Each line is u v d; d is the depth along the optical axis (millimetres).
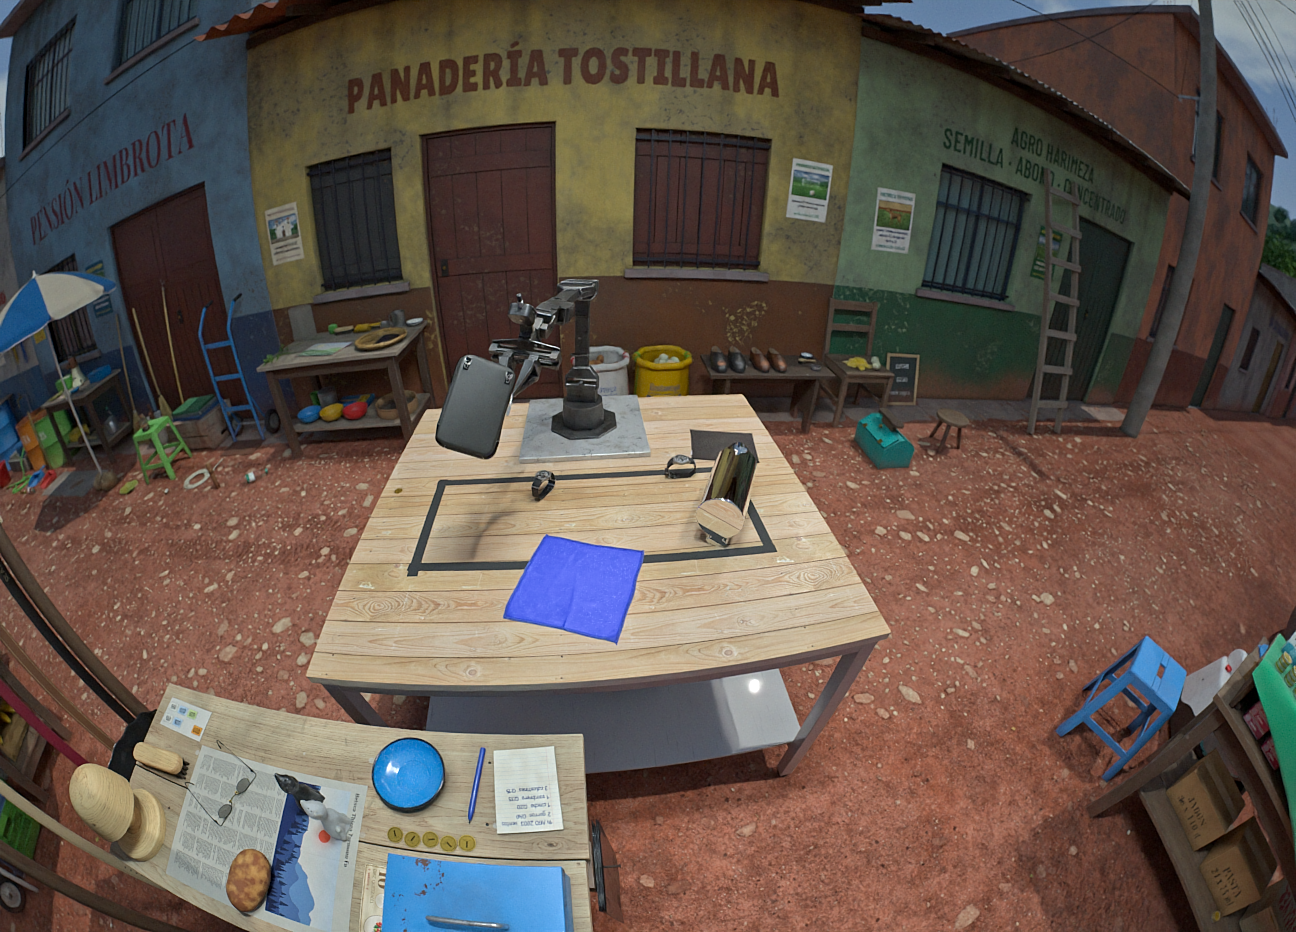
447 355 3228
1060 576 2055
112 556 1617
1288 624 984
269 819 454
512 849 531
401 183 2451
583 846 550
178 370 2745
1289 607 1396
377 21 1786
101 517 1861
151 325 2454
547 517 1120
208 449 2719
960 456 3111
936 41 2142
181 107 1587
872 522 2458
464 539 1034
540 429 1437
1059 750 1232
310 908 354
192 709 561
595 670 778
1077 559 2155
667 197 2814
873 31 2190
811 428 3335
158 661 1228
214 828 390
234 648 1432
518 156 2560
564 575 964
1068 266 3011
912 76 2400
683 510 1168
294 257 2523
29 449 1940
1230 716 537
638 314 3216
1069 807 1016
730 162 2769
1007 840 991
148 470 2402
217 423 2765
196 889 277
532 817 577
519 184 2671
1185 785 685
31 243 1360
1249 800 601
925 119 2586
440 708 1238
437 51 2016
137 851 252
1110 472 3019
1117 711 1297
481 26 1981
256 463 2627
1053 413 3940
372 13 1742
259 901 314
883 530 2397
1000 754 1283
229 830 402
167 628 1388
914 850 1042
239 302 2572
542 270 3015
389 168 2420
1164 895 528
